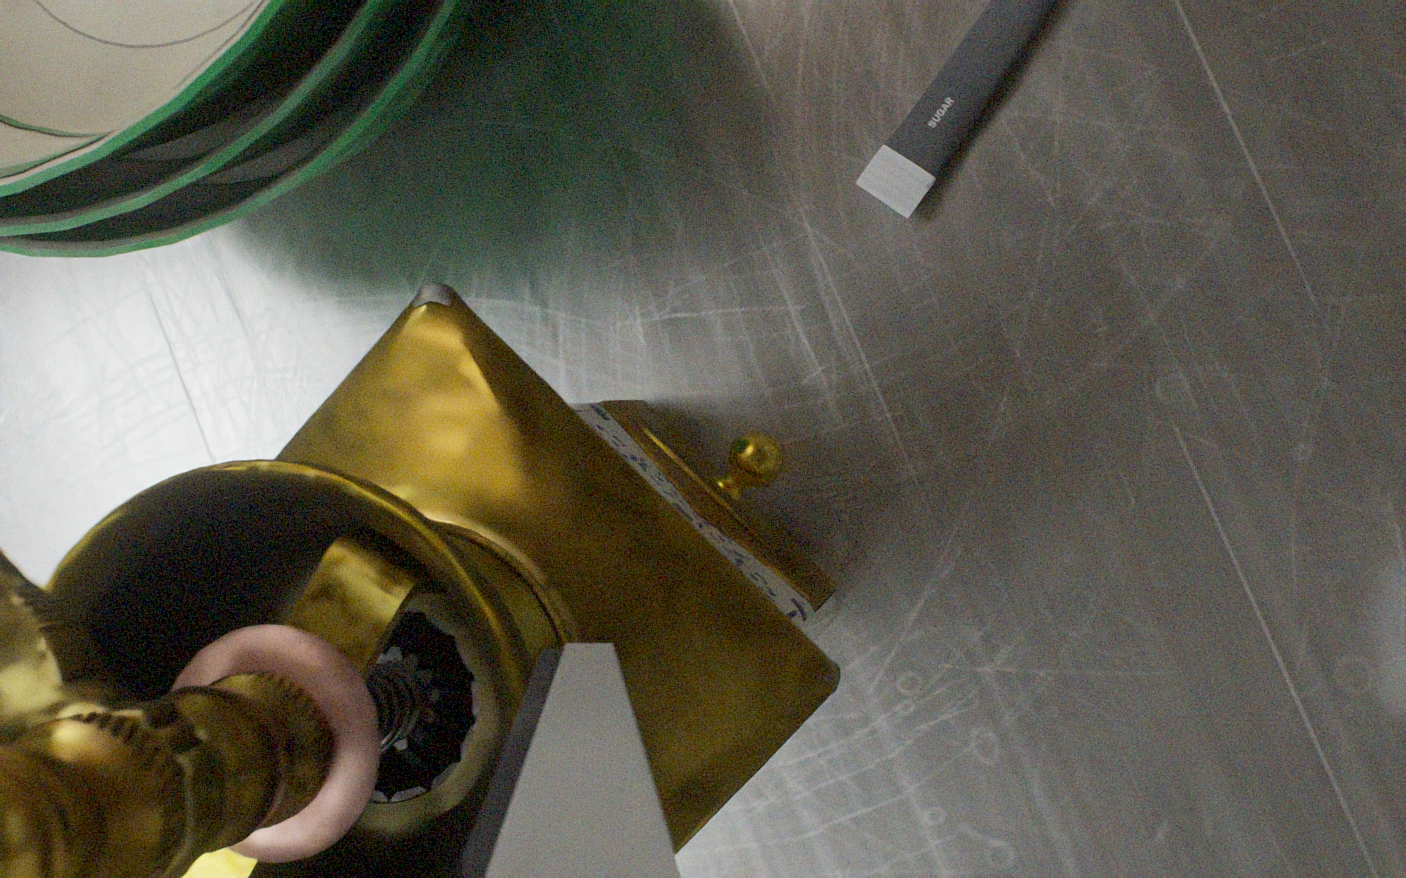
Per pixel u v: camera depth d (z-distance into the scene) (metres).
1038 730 0.227
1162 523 0.223
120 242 0.195
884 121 0.233
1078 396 0.226
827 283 0.234
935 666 0.230
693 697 0.135
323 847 0.105
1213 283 0.222
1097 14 0.226
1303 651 0.219
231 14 0.211
